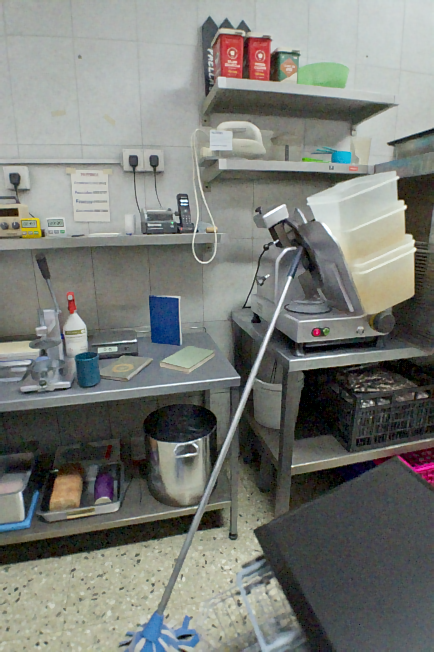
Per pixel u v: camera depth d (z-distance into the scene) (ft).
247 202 5.492
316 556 2.462
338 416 4.728
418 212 4.106
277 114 5.205
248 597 4.068
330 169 4.639
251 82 4.130
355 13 5.065
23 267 5.015
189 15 4.610
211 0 4.615
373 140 5.672
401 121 5.689
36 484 4.771
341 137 5.541
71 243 4.174
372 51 5.276
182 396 6.149
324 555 2.452
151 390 3.929
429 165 3.888
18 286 5.069
